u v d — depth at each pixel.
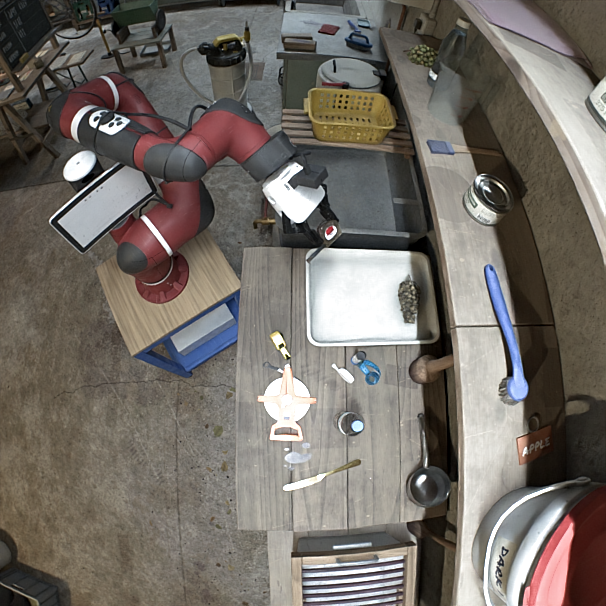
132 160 0.483
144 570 1.266
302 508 0.822
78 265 1.800
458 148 0.630
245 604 1.269
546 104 0.256
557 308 0.523
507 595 0.251
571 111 0.259
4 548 1.085
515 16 0.351
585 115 0.264
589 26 0.312
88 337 1.666
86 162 0.520
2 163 2.031
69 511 1.310
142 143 0.464
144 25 2.893
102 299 1.749
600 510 0.248
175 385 1.647
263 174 0.587
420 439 0.916
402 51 0.777
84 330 1.676
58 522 1.270
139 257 0.738
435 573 0.840
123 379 1.619
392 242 1.124
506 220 0.590
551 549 0.234
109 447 1.484
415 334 1.017
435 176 0.603
